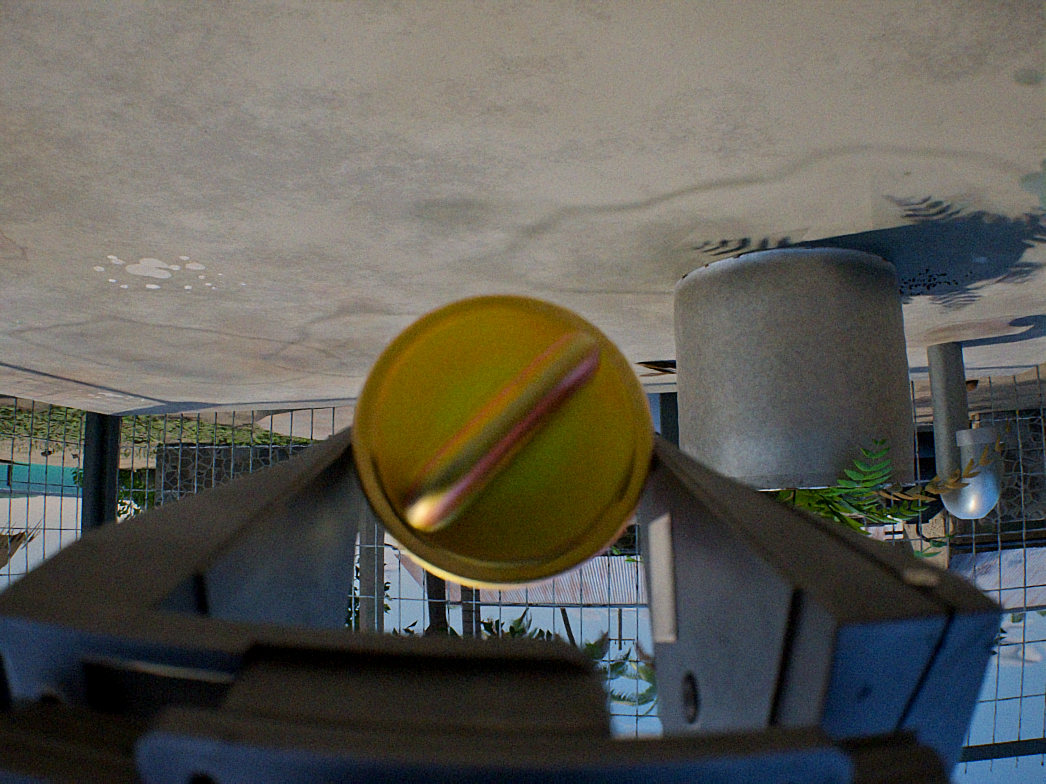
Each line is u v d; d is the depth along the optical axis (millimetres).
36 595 57
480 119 421
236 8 304
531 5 315
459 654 55
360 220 573
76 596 58
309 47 341
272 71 360
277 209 544
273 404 1592
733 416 637
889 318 629
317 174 488
